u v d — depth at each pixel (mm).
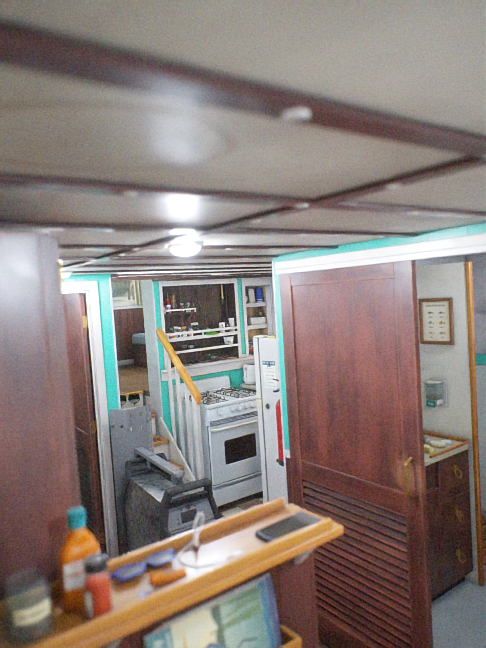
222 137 648
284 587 1200
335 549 2516
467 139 696
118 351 6963
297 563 1204
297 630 1225
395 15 383
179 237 1594
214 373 5011
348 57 447
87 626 812
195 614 1042
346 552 2465
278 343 2793
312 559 1248
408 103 570
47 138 610
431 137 666
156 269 3275
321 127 596
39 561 949
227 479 4339
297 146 710
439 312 3113
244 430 4438
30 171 752
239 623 1091
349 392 2353
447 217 1599
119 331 6969
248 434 4466
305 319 2547
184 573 956
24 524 933
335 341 2396
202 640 1039
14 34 360
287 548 1054
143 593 922
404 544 2185
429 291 3162
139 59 415
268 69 461
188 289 4995
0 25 355
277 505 1245
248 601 1113
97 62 401
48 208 1041
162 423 4636
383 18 386
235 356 5224
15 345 921
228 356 5225
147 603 871
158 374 4661
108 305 3430
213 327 5168
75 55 389
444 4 373
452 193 1170
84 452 3996
